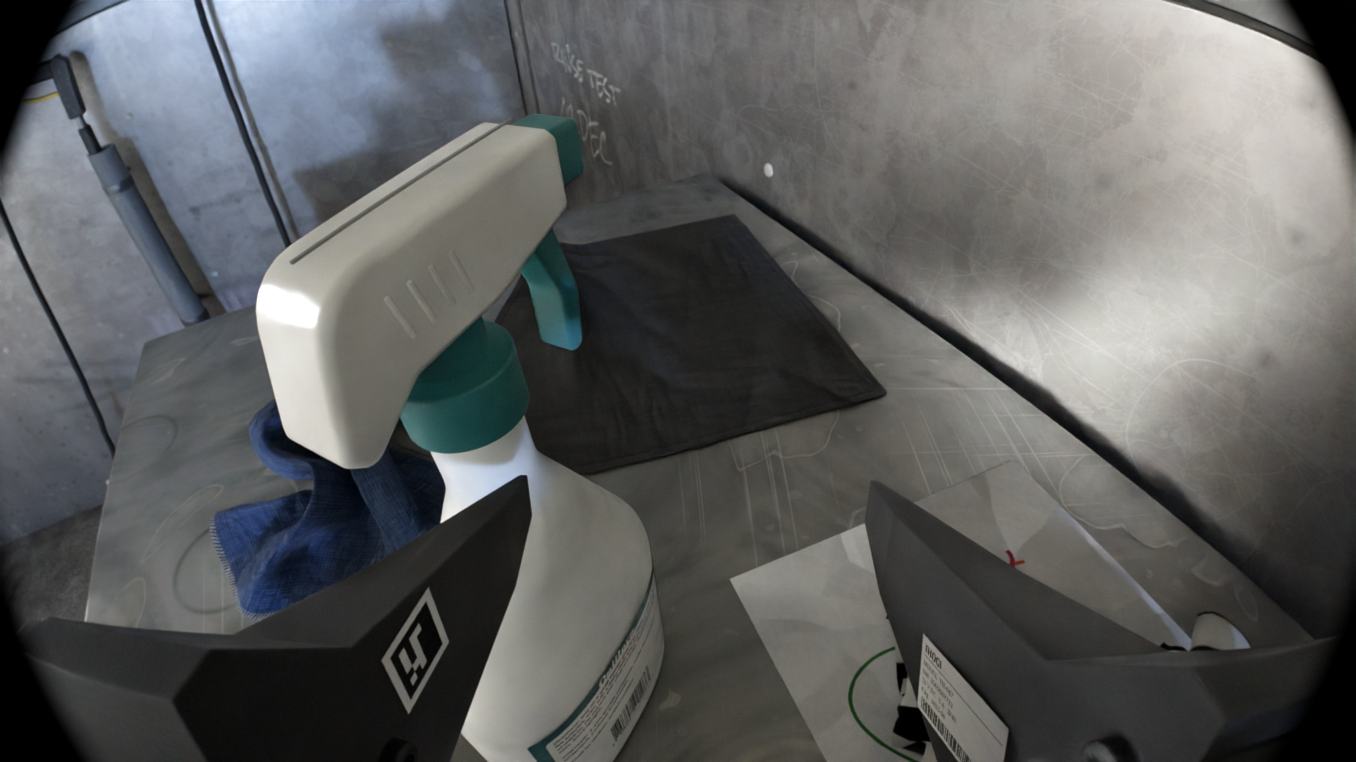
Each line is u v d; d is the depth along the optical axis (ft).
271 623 0.239
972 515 1.218
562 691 0.680
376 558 1.195
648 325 1.747
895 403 1.470
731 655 1.040
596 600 0.708
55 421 4.480
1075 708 0.202
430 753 0.286
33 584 4.414
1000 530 1.187
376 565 0.289
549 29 3.783
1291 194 0.833
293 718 0.196
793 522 1.235
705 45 2.250
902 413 1.444
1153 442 1.218
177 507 1.331
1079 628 0.238
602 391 1.545
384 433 0.412
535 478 0.587
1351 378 0.821
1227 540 1.118
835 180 1.874
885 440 1.384
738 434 1.415
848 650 1.031
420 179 0.434
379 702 0.246
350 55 4.187
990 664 0.257
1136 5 0.945
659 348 1.667
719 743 0.933
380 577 0.279
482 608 0.338
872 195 1.751
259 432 1.224
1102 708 0.189
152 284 4.363
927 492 1.271
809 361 1.593
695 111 2.501
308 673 0.204
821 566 1.155
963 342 1.634
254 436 1.247
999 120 1.294
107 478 4.988
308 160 4.456
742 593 1.123
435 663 0.288
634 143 3.203
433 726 0.289
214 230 4.391
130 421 1.565
